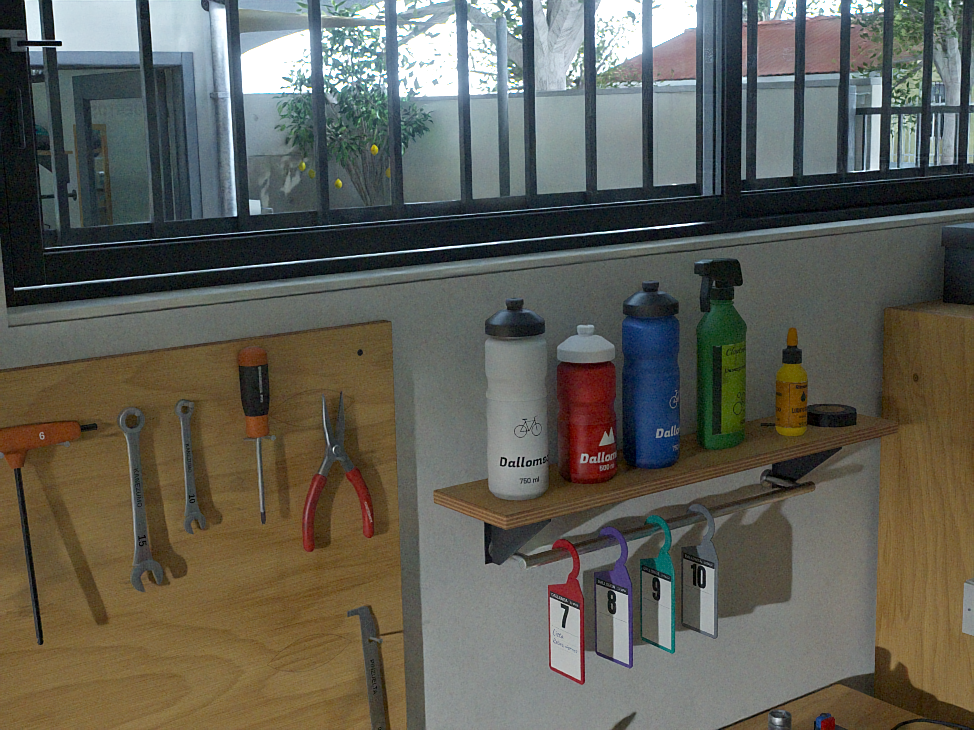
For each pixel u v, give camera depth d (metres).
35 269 1.448
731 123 2.029
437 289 1.676
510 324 1.611
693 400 1.964
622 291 1.856
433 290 1.672
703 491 2.001
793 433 1.934
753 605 2.100
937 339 2.091
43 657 1.421
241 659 1.560
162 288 1.530
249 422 1.505
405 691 1.705
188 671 1.522
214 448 1.505
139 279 1.513
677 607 2.000
